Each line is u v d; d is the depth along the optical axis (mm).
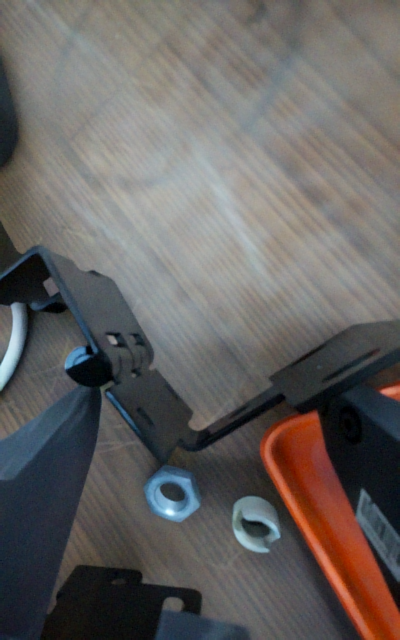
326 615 137
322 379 85
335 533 129
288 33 128
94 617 142
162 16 146
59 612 149
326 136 125
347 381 75
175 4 143
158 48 147
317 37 125
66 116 167
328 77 124
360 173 122
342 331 125
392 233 120
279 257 134
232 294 142
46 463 92
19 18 174
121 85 155
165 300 154
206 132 142
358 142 122
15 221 184
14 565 82
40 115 173
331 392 76
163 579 164
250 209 137
